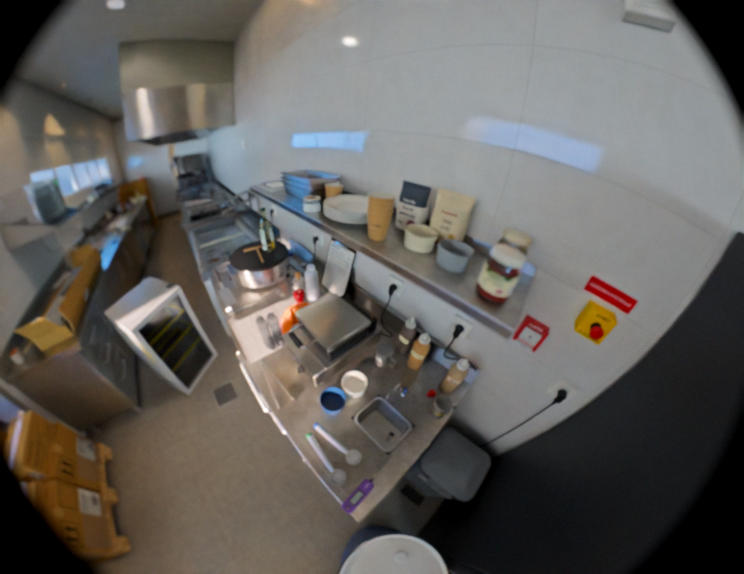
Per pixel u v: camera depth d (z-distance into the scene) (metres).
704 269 0.166
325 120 0.942
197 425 1.158
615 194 0.311
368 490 0.476
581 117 0.305
